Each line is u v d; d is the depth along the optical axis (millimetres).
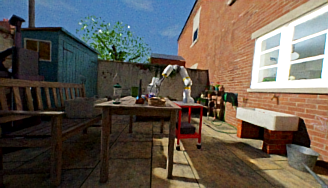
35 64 1544
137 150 1573
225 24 3725
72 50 2837
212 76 4379
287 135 1730
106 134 986
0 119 899
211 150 1698
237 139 2178
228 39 3526
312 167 1310
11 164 1162
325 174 1312
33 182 970
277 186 1091
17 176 1021
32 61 1512
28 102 1116
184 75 1788
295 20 1854
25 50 1438
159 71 4489
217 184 1070
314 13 1638
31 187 923
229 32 3496
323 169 1404
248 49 2741
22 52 1413
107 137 992
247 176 1200
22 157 1279
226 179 1140
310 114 1601
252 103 2549
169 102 1467
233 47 3276
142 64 4340
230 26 3465
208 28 4947
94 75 3936
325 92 1442
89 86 3669
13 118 981
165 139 1981
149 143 1797
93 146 1604
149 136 2065
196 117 3861
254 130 2282
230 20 3477
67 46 2670
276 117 1616
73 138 1806
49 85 1351
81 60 3204
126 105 991
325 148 1446
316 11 1618
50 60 2406
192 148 1724
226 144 1933
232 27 3369
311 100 1598
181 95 4677
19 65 1395
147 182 1043
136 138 1948
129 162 1308
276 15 2133
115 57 5532
